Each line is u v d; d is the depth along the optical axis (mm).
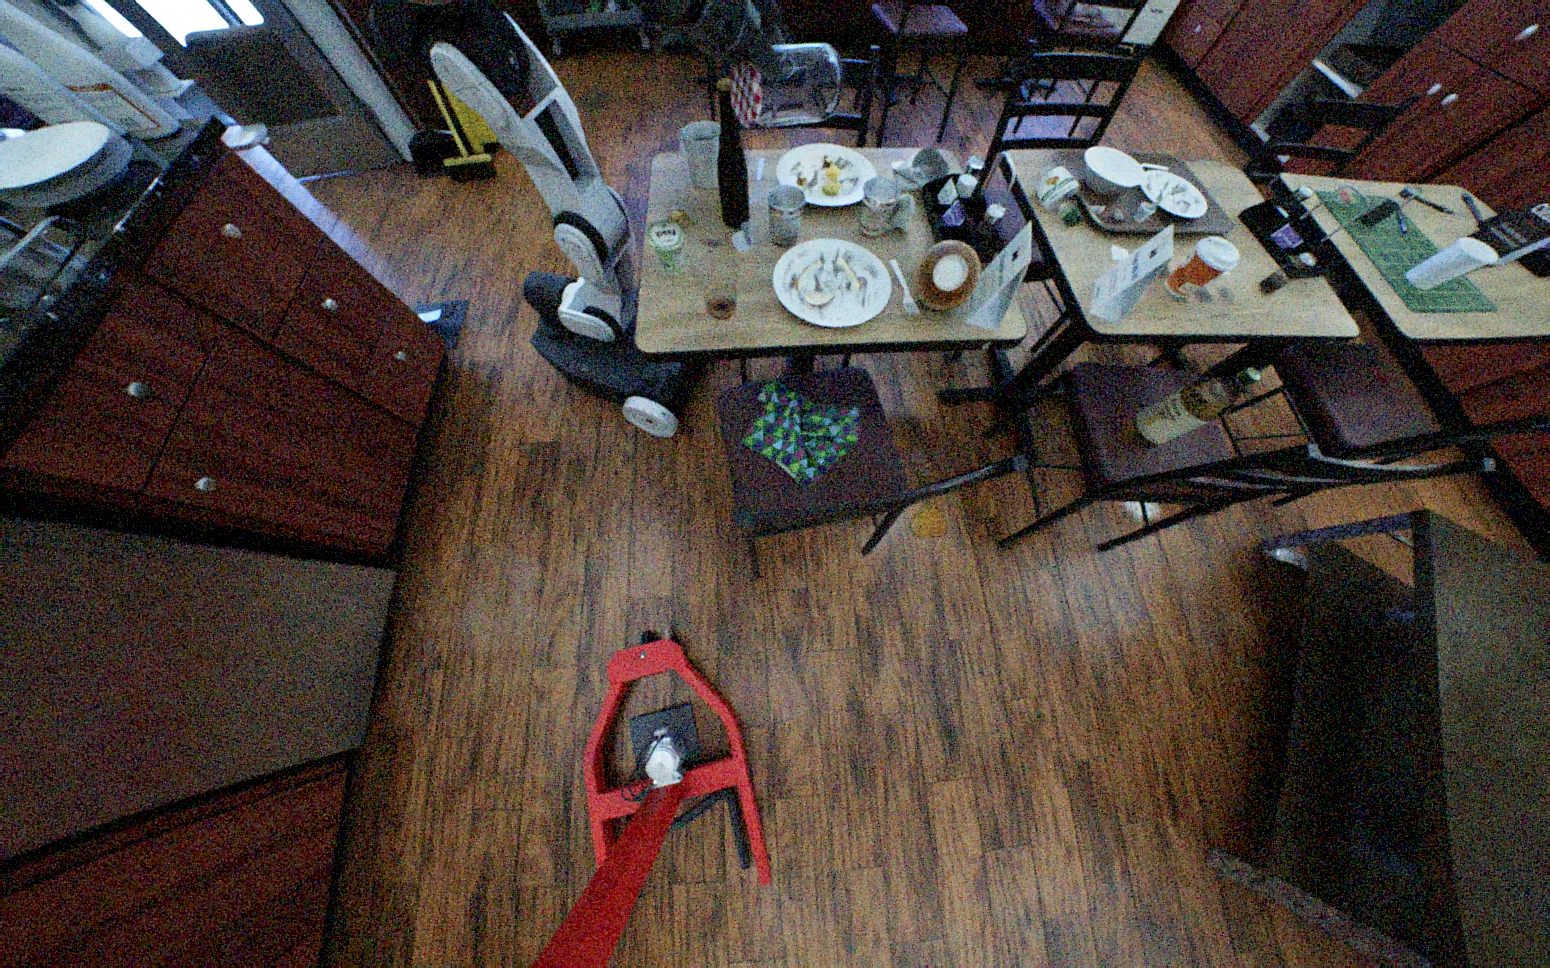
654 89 2240
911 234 767
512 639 1176
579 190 829
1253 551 1285
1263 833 983
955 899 954
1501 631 769
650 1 344
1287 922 903
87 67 579
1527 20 1259
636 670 1068
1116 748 1077
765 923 937
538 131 693
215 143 710
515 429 1427
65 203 595
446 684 1126
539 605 1214
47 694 512
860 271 726
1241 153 2180
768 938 925
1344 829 853
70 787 523
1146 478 767
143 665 613
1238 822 996
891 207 693
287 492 878
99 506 598
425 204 1876
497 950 899
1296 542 1178
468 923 918
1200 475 655
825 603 1225
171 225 665
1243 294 736
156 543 647
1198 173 882
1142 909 930
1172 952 891
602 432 1425
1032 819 1018
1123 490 831
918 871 978
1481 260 680
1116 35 1721
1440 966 586
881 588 1242
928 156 794
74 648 539
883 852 995
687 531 1301
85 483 560
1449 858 622
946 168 796
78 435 549
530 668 1148
